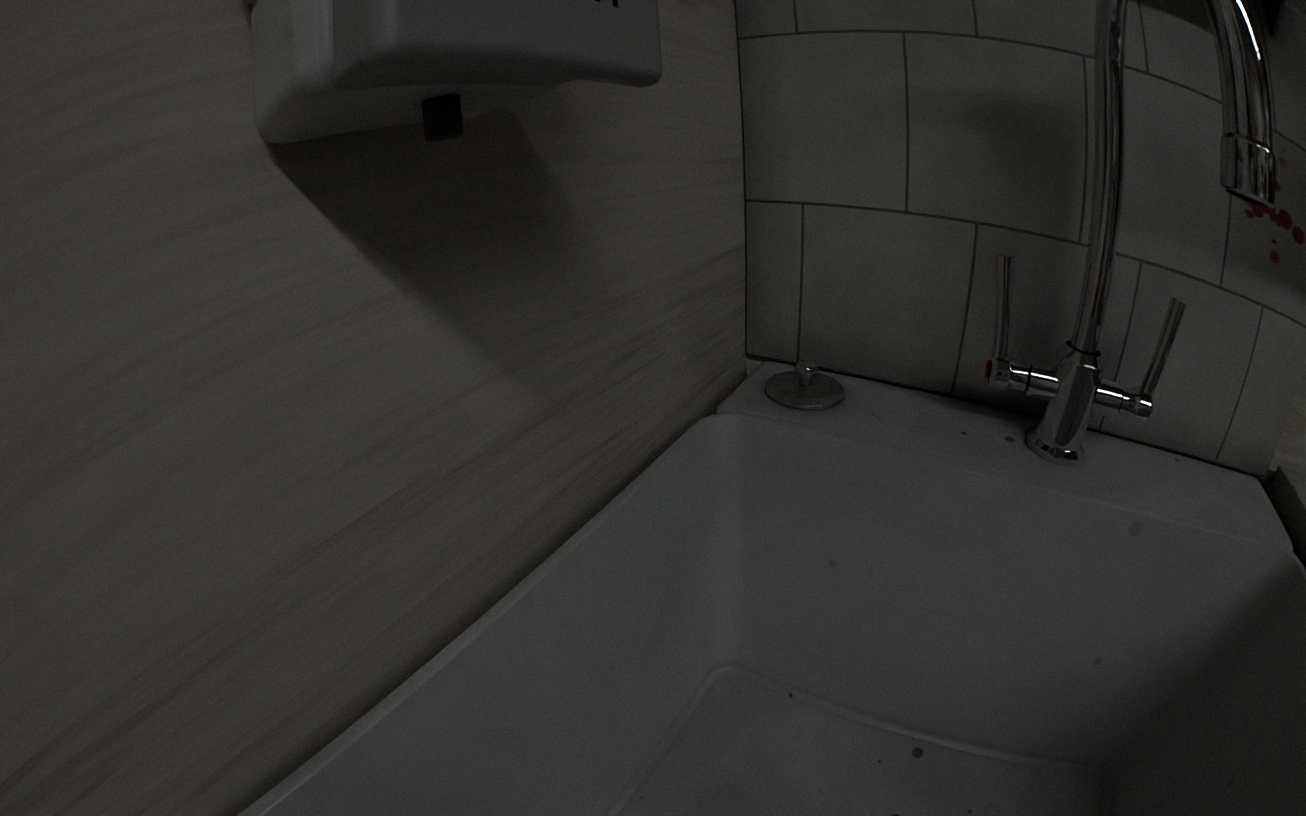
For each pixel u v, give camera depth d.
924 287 0.352
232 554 0.123
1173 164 0.177
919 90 0.285
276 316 0.129
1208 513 0.177
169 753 0.086
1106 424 0.288
